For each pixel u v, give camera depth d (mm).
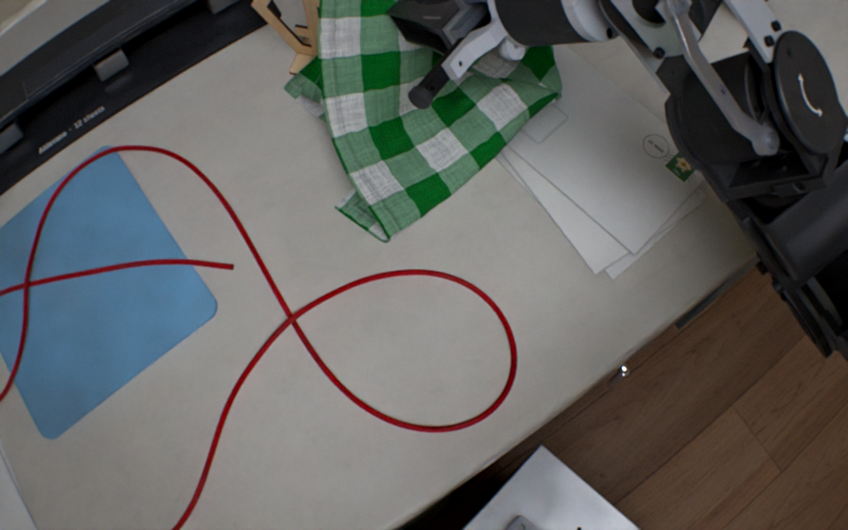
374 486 449
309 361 480
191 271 500
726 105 303
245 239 509
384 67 495
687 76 368
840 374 1379
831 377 1377
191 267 501
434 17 410
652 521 1279
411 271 499
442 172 517
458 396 471
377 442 459
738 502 1286
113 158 537
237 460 454
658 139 539
